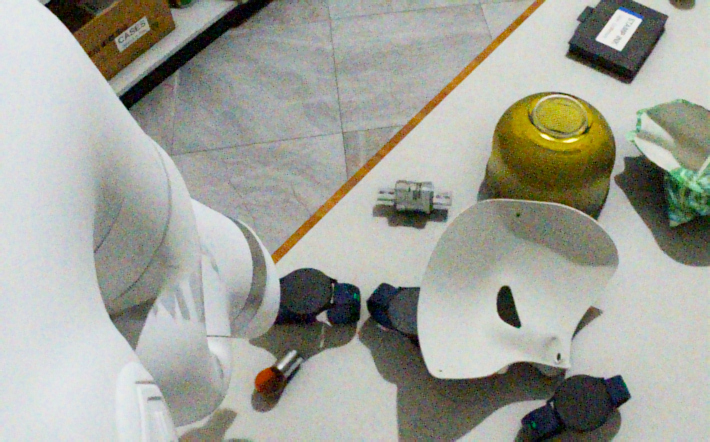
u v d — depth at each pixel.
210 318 0.369
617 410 0.567
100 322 0.157
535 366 0.573
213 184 1.892
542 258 0.607
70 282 0.148
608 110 0.742
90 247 0.167
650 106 0.743
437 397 0.585
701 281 0.626
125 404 0.145
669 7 0.830
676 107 0.677
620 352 0.595
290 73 2.097
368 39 2.157
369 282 0.648
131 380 0.152
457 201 0.690
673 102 0.673
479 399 0.582
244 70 2.118
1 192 0.138
